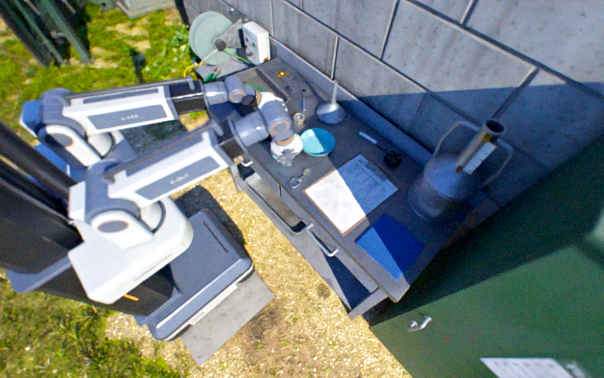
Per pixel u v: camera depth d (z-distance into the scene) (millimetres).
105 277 681
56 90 768
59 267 732
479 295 593
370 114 1173
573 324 450
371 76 1101
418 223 980
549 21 620
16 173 677
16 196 608
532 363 587
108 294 686
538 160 811
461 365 857
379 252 905
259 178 1840
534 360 576
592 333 432
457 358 850
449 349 857
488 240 767
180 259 1417
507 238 637
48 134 712
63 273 750
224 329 1490
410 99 1023
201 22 1498
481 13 707
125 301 1046
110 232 629
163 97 807
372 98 1165
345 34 1078
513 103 770
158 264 754
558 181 646
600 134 665
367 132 1201
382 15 915
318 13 1120
